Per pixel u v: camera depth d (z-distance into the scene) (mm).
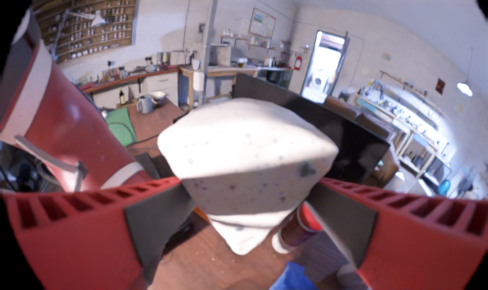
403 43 1660
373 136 394
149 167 370
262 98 647
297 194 70
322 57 5713
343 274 213
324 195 61
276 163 61
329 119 486
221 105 90
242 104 85
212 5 652
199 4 1449
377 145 391
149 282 65
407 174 1957
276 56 3473
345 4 1950
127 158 120
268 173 62
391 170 1104
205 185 63
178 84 1971
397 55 1888
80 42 553
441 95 1337
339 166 488
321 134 66
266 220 75
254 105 83
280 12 2657
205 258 254
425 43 1231
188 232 298
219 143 56
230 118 58
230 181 63
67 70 569
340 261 269
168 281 178
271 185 66
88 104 96
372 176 1300
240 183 64
